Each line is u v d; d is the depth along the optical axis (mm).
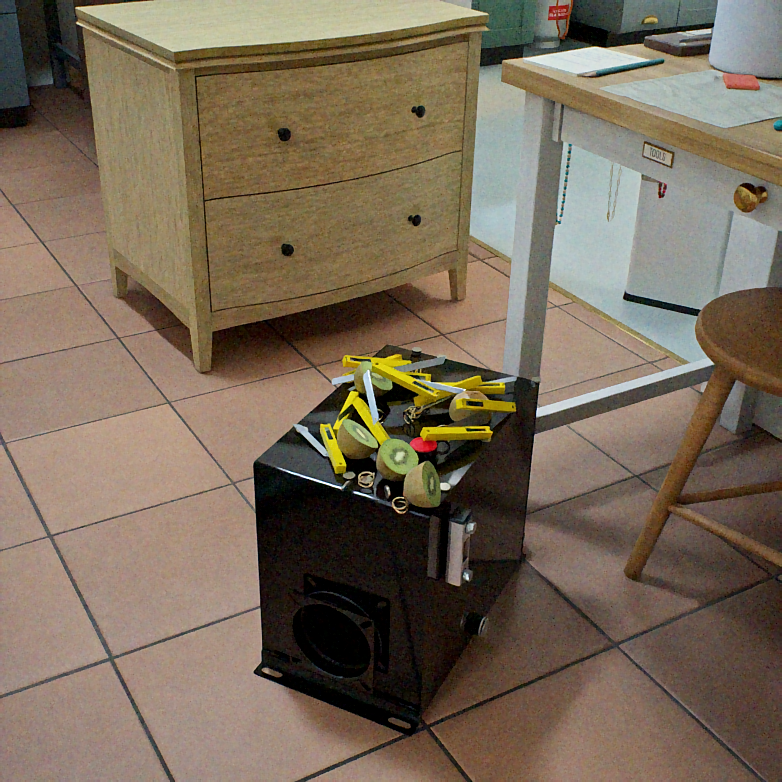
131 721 1454
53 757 1398
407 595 1363
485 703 1494
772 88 1411
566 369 2345
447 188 2466
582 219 3152
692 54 1577
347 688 1491
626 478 1984
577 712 1480
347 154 2224
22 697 1488
